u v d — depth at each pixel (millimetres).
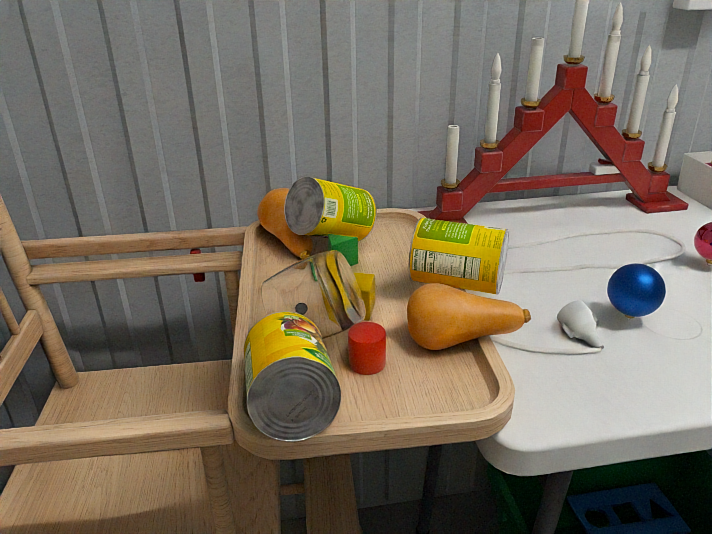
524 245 892
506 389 559
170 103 894
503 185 946
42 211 938
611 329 710
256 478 754
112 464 778
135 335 1069
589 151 1047
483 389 584
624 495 1260
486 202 1042
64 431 525
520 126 901
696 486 1235
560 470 572
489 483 1411
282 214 828
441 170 1018
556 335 702
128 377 930
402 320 688
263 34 865
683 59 996
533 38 855
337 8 865
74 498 733
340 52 894
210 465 589
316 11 868
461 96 957
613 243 901
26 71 842
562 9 925
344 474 1065
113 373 939
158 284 1024
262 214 843
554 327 716
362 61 911
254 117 924
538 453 555
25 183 910
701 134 1068
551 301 765
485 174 926
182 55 865
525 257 868
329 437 514
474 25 908
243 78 894
